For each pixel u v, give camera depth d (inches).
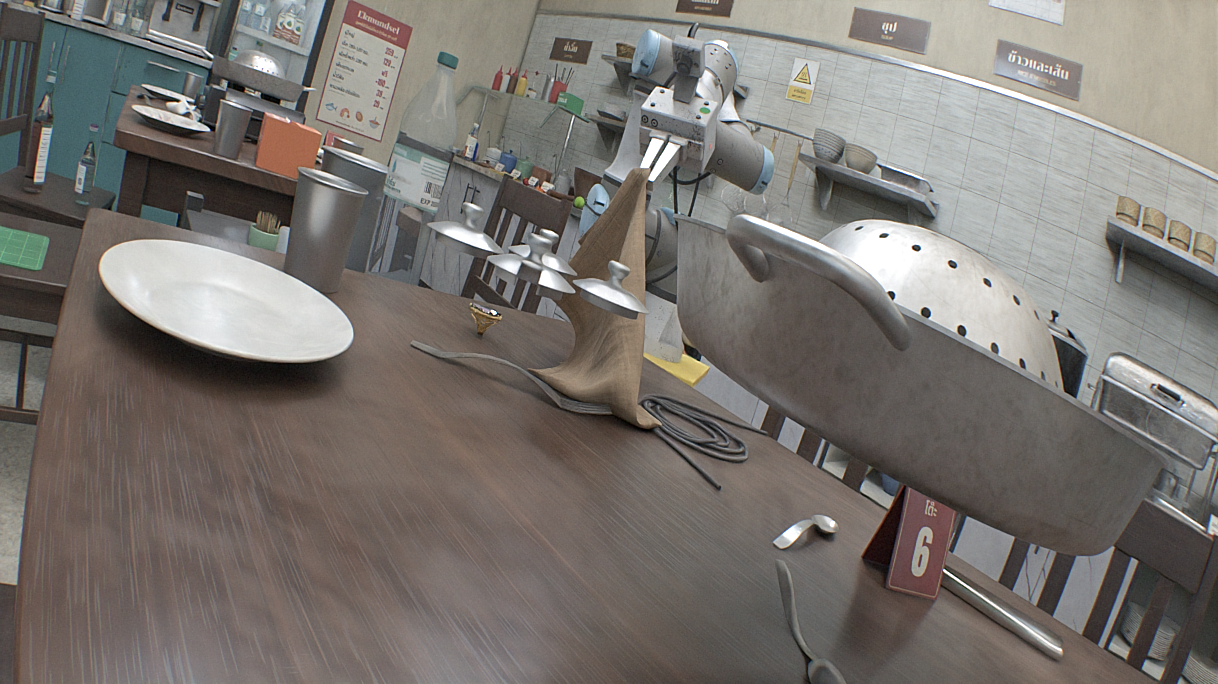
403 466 13.48
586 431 20.66
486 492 14.03
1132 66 71.05
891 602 16.07
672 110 27.85
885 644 13.52
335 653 7.62
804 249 6.78
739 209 128.94
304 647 7.42
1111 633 51.05
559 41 181.29
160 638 6.09
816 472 26.99
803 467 26.97
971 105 94.74
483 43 183.70
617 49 152.01
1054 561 30.09
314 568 9.03
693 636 11.59
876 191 104.30
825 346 8.14
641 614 11.74
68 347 10.38
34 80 56.39
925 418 7.27
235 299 17.24
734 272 9.56
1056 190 82.05
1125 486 6.61
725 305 9.84
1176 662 22.13
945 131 98.39
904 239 10.38
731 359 9.79
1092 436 6.30
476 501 13.45
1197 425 49.24
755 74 130.59
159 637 6.10
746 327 9.37
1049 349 9.30
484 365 22.84
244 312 16.67
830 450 86.71
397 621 8.84
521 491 14.80
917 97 102.89
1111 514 6.83
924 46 102.32
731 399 99.09
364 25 158.28
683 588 13.29
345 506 11.04
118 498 7.76
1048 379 8.91
